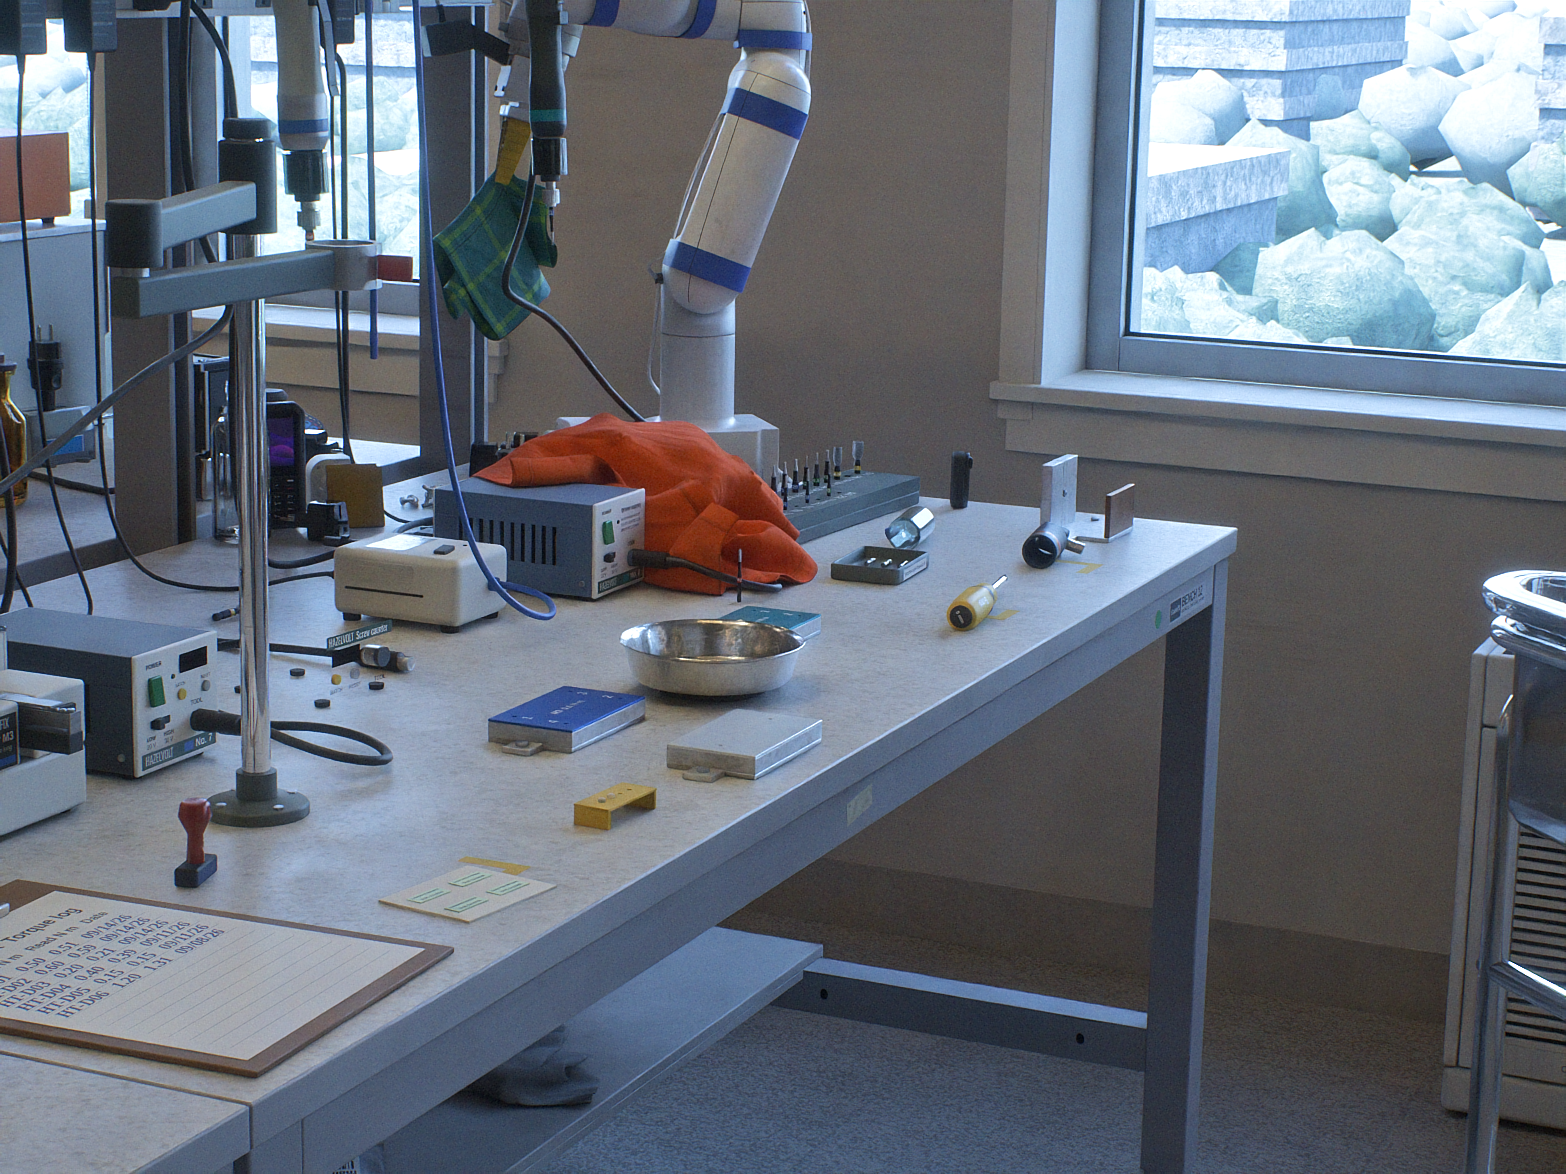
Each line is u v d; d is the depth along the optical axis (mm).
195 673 2173
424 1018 1697
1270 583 4077
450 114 3409
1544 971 3661
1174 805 3198
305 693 2389
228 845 1983
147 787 2115
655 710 2359
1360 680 4048
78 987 1696
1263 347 4204
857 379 4279
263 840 1996
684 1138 3634
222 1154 1523
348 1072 1628
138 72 2879
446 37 3078
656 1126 3670
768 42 3124
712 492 2848
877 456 4287
